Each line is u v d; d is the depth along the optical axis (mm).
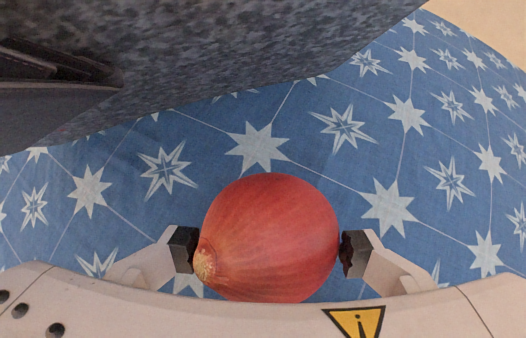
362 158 170
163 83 126
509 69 238
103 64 78
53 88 53
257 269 74
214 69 128
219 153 173
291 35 103
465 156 171
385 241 144
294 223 81
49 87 51
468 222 146
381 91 199
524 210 146
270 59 133
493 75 225
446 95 201
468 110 194
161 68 104
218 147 175
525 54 333
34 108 57
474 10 353
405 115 188
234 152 173
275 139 177
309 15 84
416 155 171
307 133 179
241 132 180
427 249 140
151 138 180
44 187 163
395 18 93
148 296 52
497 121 190
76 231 148
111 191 161
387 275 75
